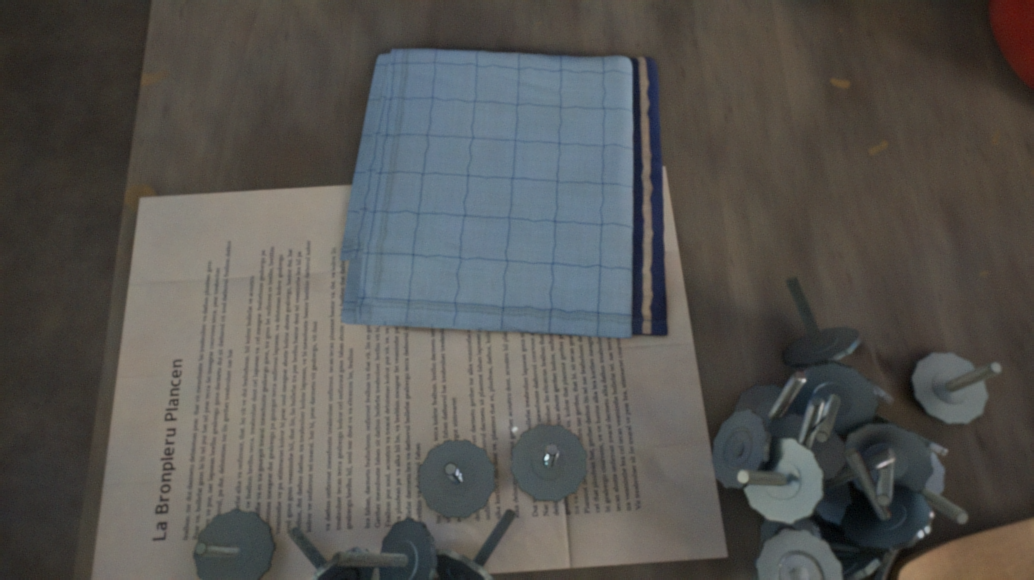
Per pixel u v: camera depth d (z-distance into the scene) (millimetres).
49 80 1350
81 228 1242
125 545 338
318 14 448
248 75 432
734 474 331
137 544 338
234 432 356
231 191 404
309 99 426
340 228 395
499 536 329
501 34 442
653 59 428
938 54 435
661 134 416
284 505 344
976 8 447
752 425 331
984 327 374
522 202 390
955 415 355
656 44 438
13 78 1352
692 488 346
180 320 377
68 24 1396
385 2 451
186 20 447
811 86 427
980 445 353
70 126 1314
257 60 436
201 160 411
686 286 383
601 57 423
